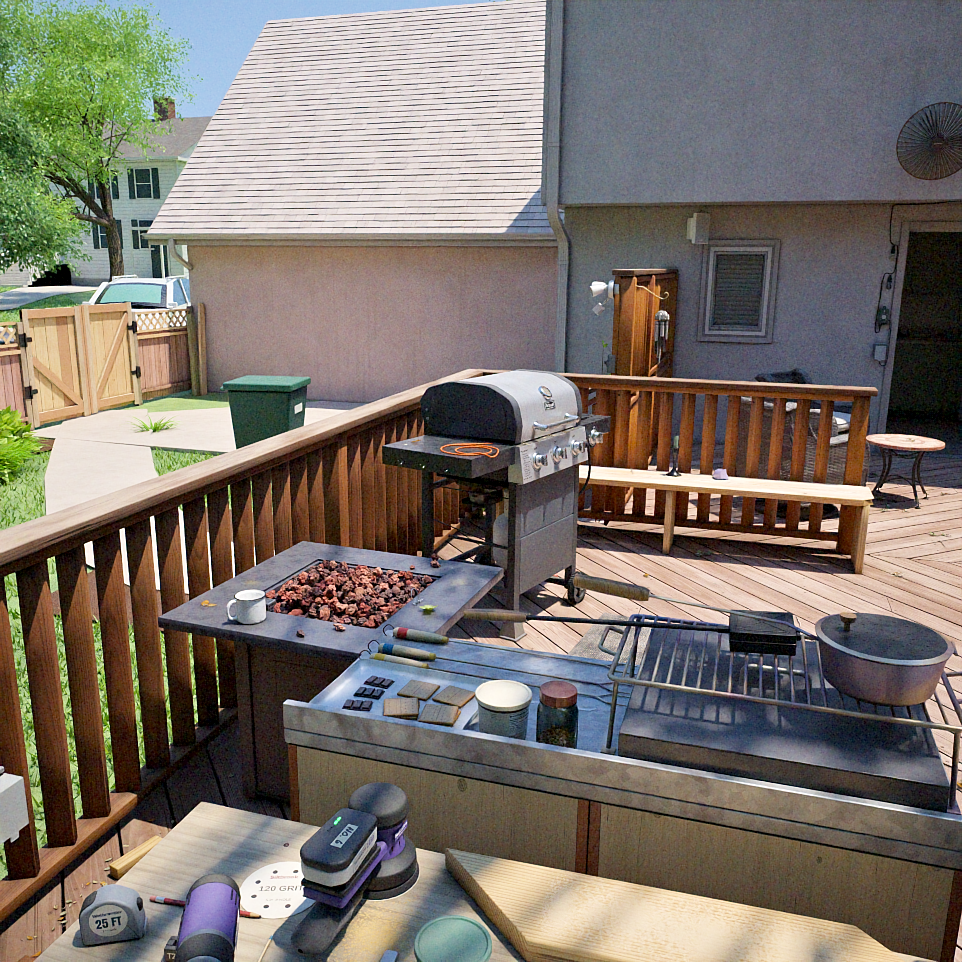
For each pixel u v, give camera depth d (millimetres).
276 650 2698
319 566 3004
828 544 5564
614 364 5789
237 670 2759
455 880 1349
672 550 5419
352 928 1250
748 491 5097
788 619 1614
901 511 6335
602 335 8855
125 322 13243
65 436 11319
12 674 2241
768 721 1449
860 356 8176
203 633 2577
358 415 4085
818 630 1449
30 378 11589
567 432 4245
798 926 1209
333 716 1550
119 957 1194
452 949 1123
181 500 2843
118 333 13118
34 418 11708
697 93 7707
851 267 8032
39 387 11801
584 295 8821
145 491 2703
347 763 1564
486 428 3967
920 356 10020
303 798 1612
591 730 1592
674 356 8687
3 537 2242
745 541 5609
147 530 2705
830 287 8122
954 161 7238
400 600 2783
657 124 7862
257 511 3388
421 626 2577
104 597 2605
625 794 1410
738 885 1386
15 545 2180
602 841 1442
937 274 10013
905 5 7101
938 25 7063
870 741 1390
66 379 12253
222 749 3163
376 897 1304
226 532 3133
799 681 1590
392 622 2604
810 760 1335
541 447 4042
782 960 1149
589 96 7983
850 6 7217
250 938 1230
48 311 11793
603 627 4236
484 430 3975
